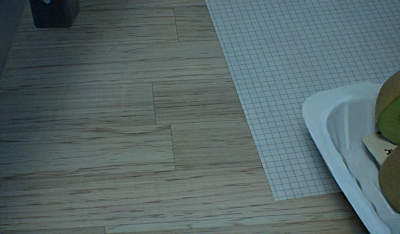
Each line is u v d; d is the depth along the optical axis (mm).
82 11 744
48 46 714
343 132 617
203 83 688
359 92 619
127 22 736
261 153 640
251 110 669
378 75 698
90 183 618
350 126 617
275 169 630
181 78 692
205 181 622
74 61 702
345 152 622
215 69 699
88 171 626
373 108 620
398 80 586
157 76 693
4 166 627
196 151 640
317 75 697
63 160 632
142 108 669
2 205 604
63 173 624
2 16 471
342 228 596
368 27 737
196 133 652
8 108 666
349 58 711
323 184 621
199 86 686
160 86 685
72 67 698
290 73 698
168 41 721
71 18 604
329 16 746
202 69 699
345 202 611
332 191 617
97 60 704
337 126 611
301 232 593
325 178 625
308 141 649
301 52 715
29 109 666
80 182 619
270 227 596
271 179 624
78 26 731
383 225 534
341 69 702
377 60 710
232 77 693
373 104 618
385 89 592
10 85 683
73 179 620
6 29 476
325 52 715
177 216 600
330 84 690
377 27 737
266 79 692
